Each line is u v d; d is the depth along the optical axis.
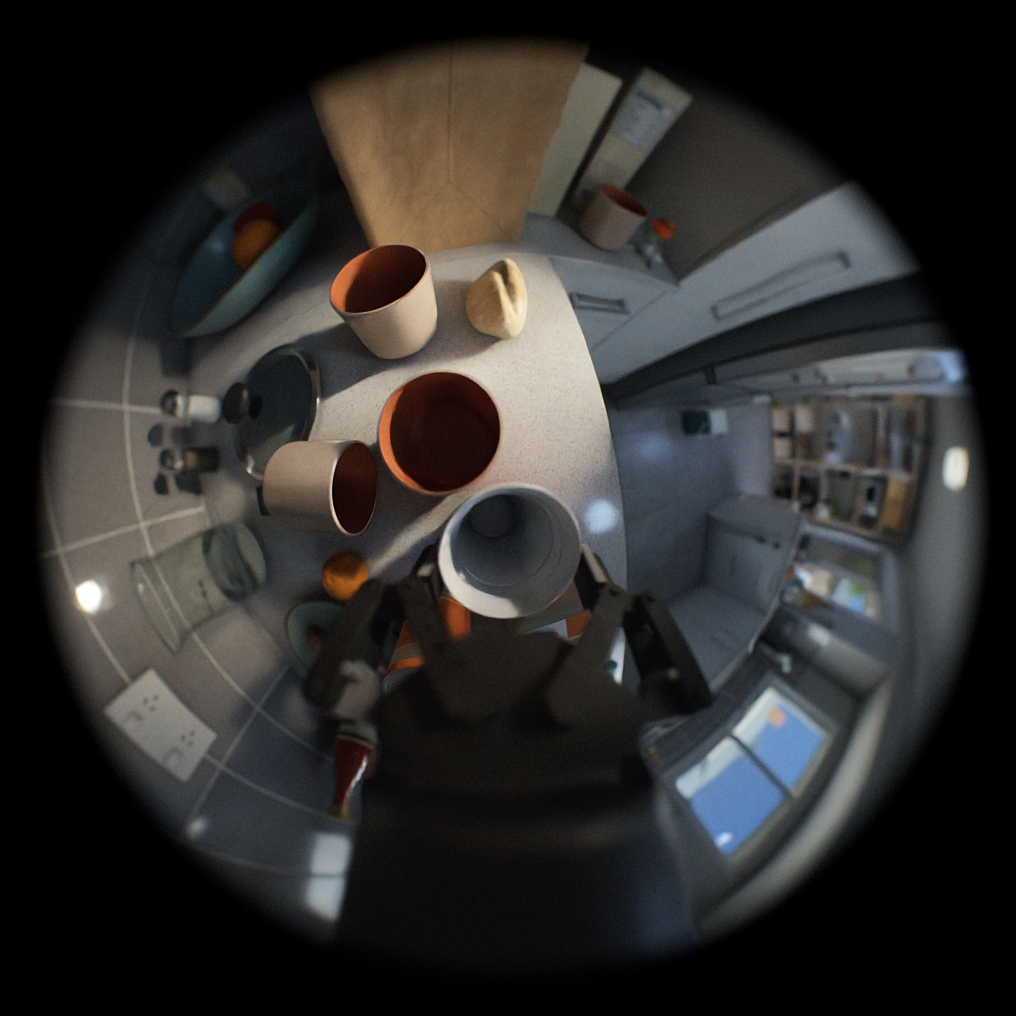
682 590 1.692
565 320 0.179
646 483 1.288
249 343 0.093
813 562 1.032
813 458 1.225
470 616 0.229
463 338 0.166
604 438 0.219
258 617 0.168
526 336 0.177
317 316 0.118
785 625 0.839
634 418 1.168
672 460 1.304
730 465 1.514
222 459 0.118
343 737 0.164
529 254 0.147
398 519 0.194
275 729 0.095
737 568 1.226
